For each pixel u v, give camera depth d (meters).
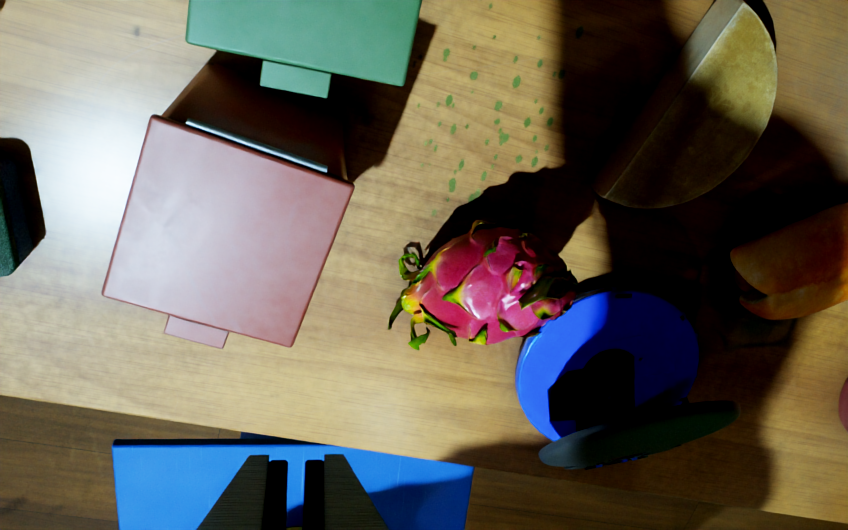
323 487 0.074
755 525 1.931
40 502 1.606
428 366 0.522
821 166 0.498
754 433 0.589
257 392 0.513
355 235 0.474
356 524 0.067
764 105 0.444
